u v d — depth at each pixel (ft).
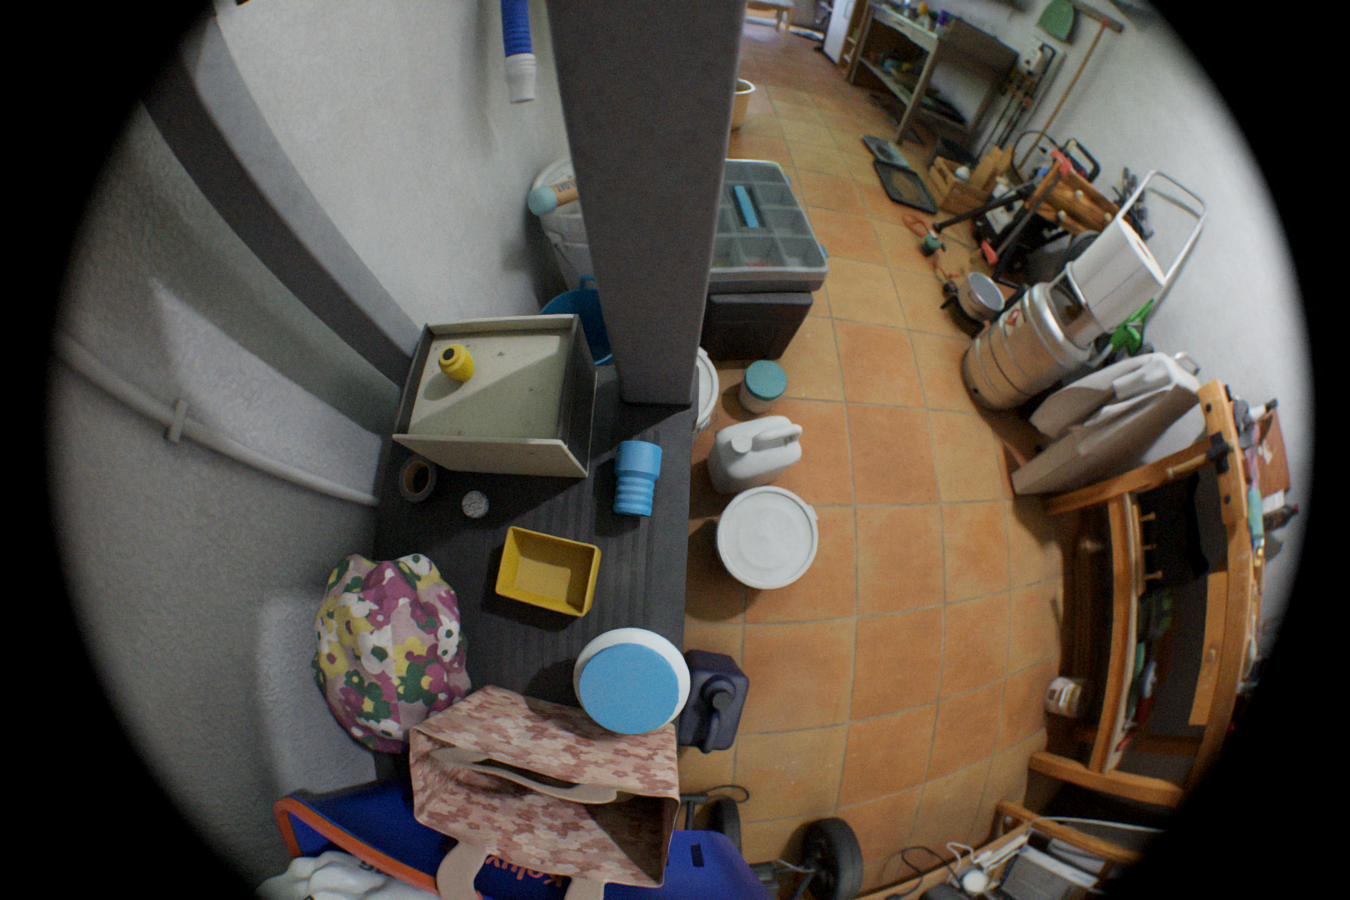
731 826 1.871
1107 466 2.701
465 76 1.397
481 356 1.139
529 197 2.099
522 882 0.443
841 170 5.332
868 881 1.762
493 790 0.770
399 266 1.406
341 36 0.507
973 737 2.427
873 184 5.260
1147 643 1.471
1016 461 3.571
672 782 0.659
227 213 0.385
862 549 3.227
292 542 0.862
